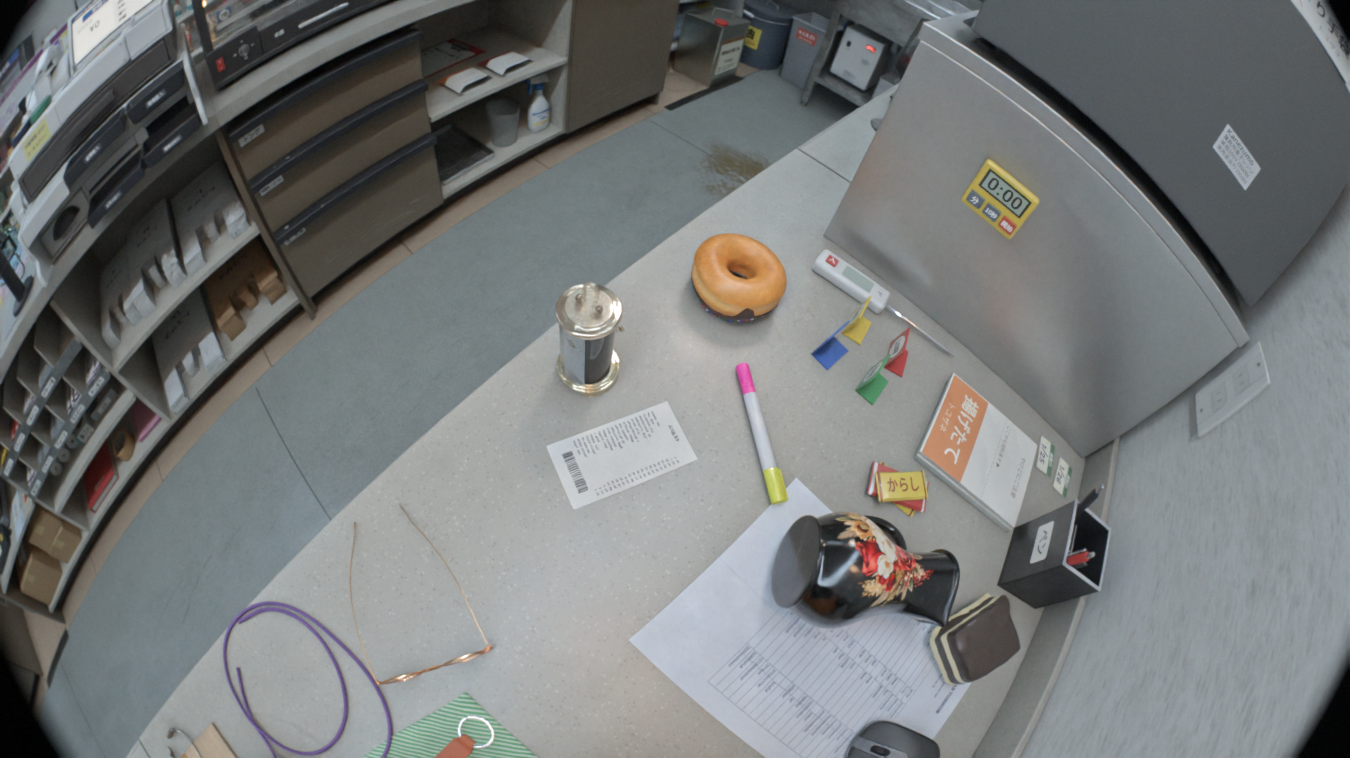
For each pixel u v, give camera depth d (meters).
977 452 0.483
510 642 0.339
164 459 0.910
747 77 2.396
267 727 0.227
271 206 0.921
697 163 1.898
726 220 0.616
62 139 0.240
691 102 2.151
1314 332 0.143
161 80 0.433
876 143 0.497
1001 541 0.447
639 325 0.514
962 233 0.492
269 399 1.117
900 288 0.601
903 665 0.367
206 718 0.198
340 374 1.209
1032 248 0.438
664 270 0.557
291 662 0.274
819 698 0.346
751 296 0.498
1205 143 0.225
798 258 0.603
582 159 1.809
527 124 1.733
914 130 0.455
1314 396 0.130
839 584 0.319
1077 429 0.509
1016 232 0.442
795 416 0.489
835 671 0.361
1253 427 0.218
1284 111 0.113
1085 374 0.464
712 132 2.037
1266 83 0.119
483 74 1.299
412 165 1.265
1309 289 0.157
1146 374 0.393
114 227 0.704
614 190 1.740
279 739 0.225
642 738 0.313
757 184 0.666
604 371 0.448
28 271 0.294
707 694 0.340
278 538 0.936
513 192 1.664
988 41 0.368
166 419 0.876
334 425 1.133
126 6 0.279
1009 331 0.518
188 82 0.507
